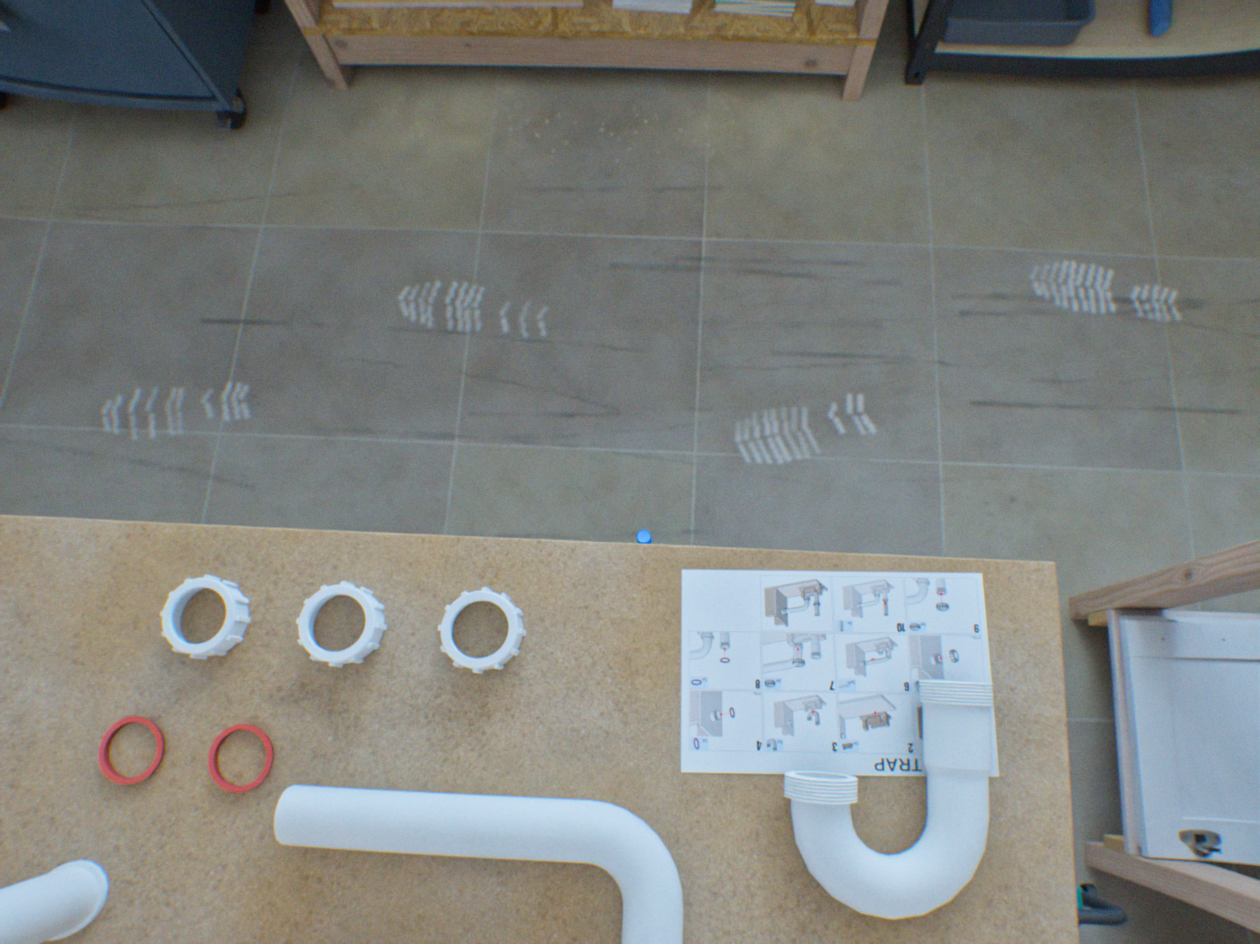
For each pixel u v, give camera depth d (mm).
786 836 536
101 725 563
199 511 1498
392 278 1614
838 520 1470
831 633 569
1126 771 1217
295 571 588
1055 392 1525
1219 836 1154
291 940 525
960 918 521
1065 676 1391
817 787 500
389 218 1649
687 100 1709
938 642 566
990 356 1546
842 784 502
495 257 1622
